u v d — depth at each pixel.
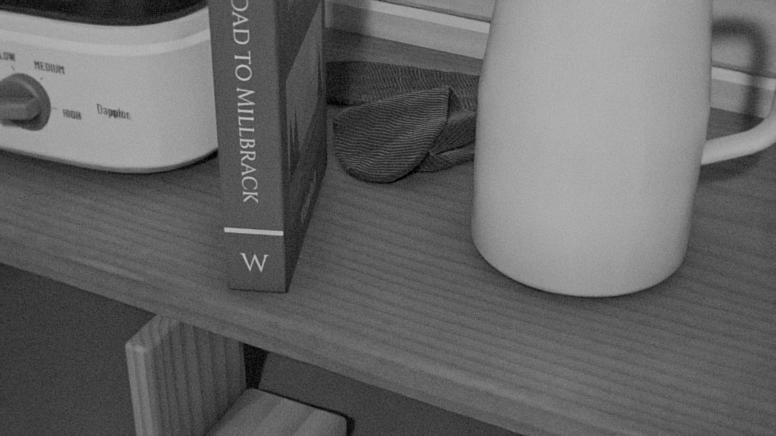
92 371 0.942
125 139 0.638
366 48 0.824
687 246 0.611
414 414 0.906
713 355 0.533
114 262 0.588
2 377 0.934
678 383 0.516
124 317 1.005
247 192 0.540
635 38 0.504
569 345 0.538
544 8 0.510
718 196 0.656
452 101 0.719
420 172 0.673
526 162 0.541
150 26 0.613
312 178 0.625
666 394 0.509
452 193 0.654
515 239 0.564
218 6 0.495
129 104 0.627
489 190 0.569
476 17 0.811
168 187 0.653
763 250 0.610
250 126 0.523
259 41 0.501
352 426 0.892
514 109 0.535
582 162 0.528
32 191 0.647
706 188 0.664
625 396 0.508
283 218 0.546
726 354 0.534
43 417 0.894
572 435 0.502
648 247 0.557
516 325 0.550
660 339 0.543
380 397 0.922
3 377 0.934
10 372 0.939
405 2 0.829
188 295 0.570
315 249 0.602
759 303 0.569
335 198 0.646
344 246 0.605
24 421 0.890
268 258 0.558
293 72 0.546
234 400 0.850
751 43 0.731
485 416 0.520
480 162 0.573
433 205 0.642
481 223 0.585
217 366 0.814
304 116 0.586
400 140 0.677
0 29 0.629
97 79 0.621
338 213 0.633
